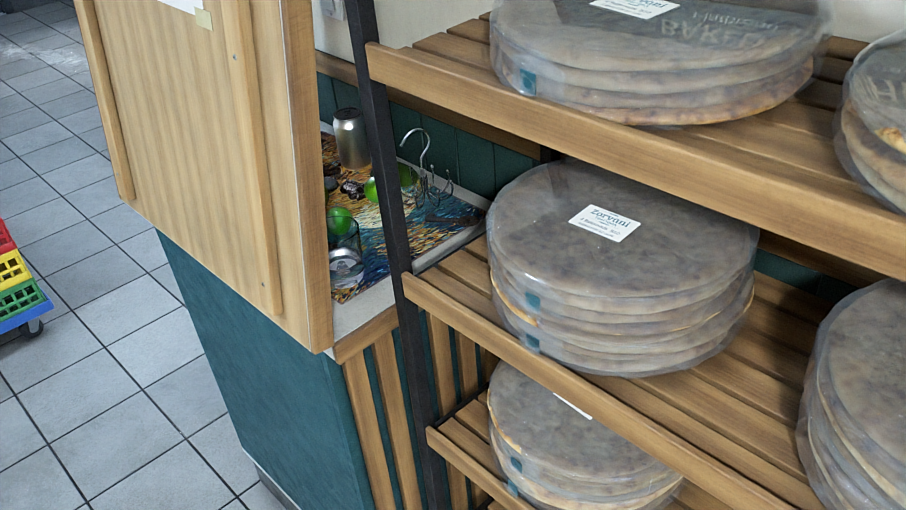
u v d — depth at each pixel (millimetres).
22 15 5805
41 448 2242
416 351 1164
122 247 3079
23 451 2236
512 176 1347
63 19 5642
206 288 1506
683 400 858
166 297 2783
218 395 2352
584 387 858
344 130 1492
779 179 551
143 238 3121
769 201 560
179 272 1605
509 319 978
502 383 1190
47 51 5098
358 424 1289
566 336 874
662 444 800
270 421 1649
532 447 1081
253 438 1863
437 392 1431
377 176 974
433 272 1091
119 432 2264
